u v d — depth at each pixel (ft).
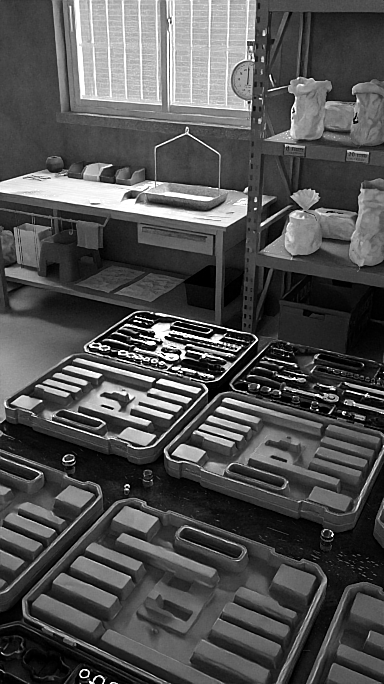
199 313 11.968
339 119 10.330
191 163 12.967
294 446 4.982
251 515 4.485
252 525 4.398
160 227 11.264
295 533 4.334
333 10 8.613
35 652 3.394
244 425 5.311
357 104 9.278
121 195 12.333
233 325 13.080
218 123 12.721
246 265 10.670
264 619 3.556
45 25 13.270
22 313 13.522
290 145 9.551
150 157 13.338
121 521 4.228
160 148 13.154
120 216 11.557
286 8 8.868
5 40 13.846
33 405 5.467
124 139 13.453
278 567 3.962
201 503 4.591
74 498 4.425
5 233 14.686
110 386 5.885
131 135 13.342
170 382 5.799
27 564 3.983
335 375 5.973
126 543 4.044
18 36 13.662
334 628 3.497
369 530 4.365
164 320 7.053
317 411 5.395
